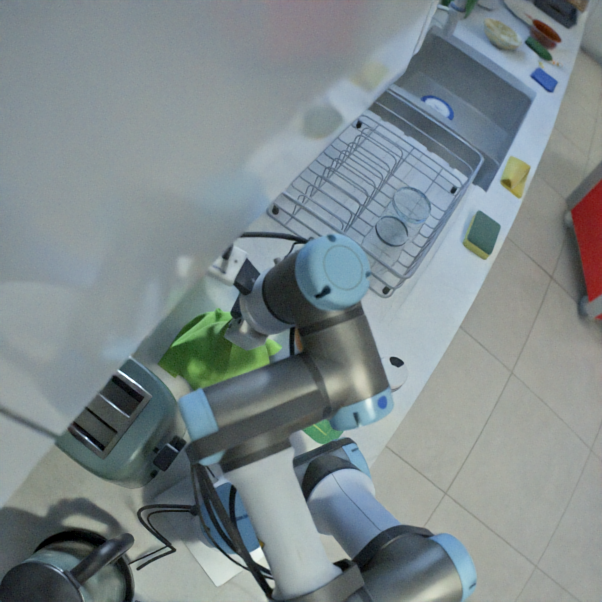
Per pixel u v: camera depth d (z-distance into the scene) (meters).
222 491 0.558
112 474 0.594
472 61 1.230
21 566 0.521
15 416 0.226
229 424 0.383
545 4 1.320
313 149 0.324
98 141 0.136
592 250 1.752
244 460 0.379
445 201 0.965
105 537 0.740
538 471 1.679
